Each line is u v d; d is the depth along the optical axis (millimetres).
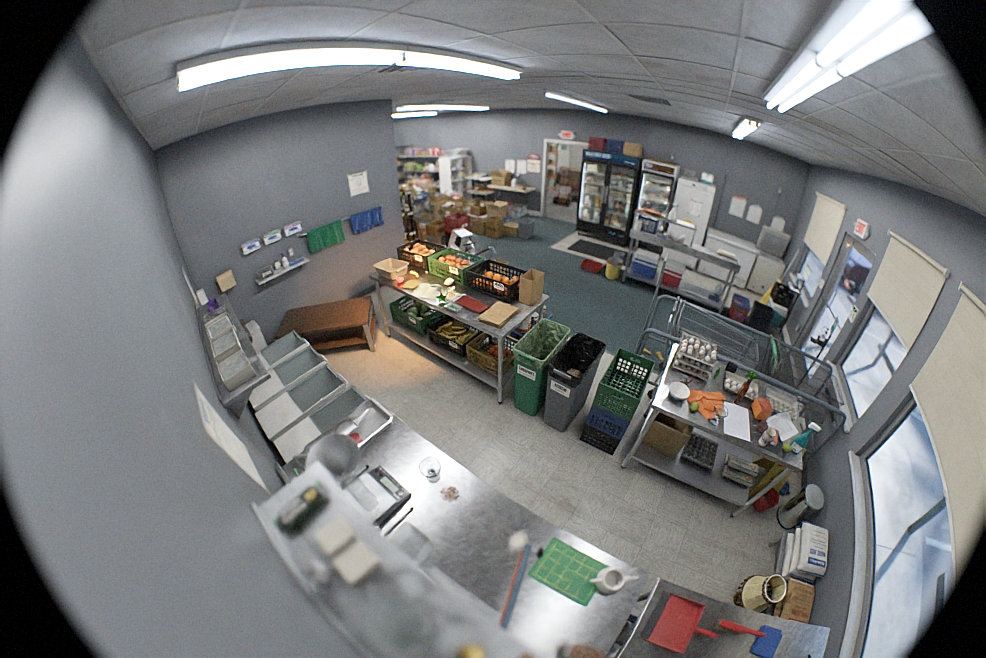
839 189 2352
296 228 3195
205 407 752
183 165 1783
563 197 9092
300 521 617
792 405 1653
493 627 459
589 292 4695
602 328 3939
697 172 5092
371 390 3031
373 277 3178
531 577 1024
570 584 988
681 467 2043
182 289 1400
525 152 7235
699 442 2164
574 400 2365
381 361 3394
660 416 2406
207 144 1911
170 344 676
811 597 797
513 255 5792
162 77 448
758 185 4388
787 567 1127
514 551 1127
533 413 2780
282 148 2670
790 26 344
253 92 1314
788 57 538
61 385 96
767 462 1984
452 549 1128
